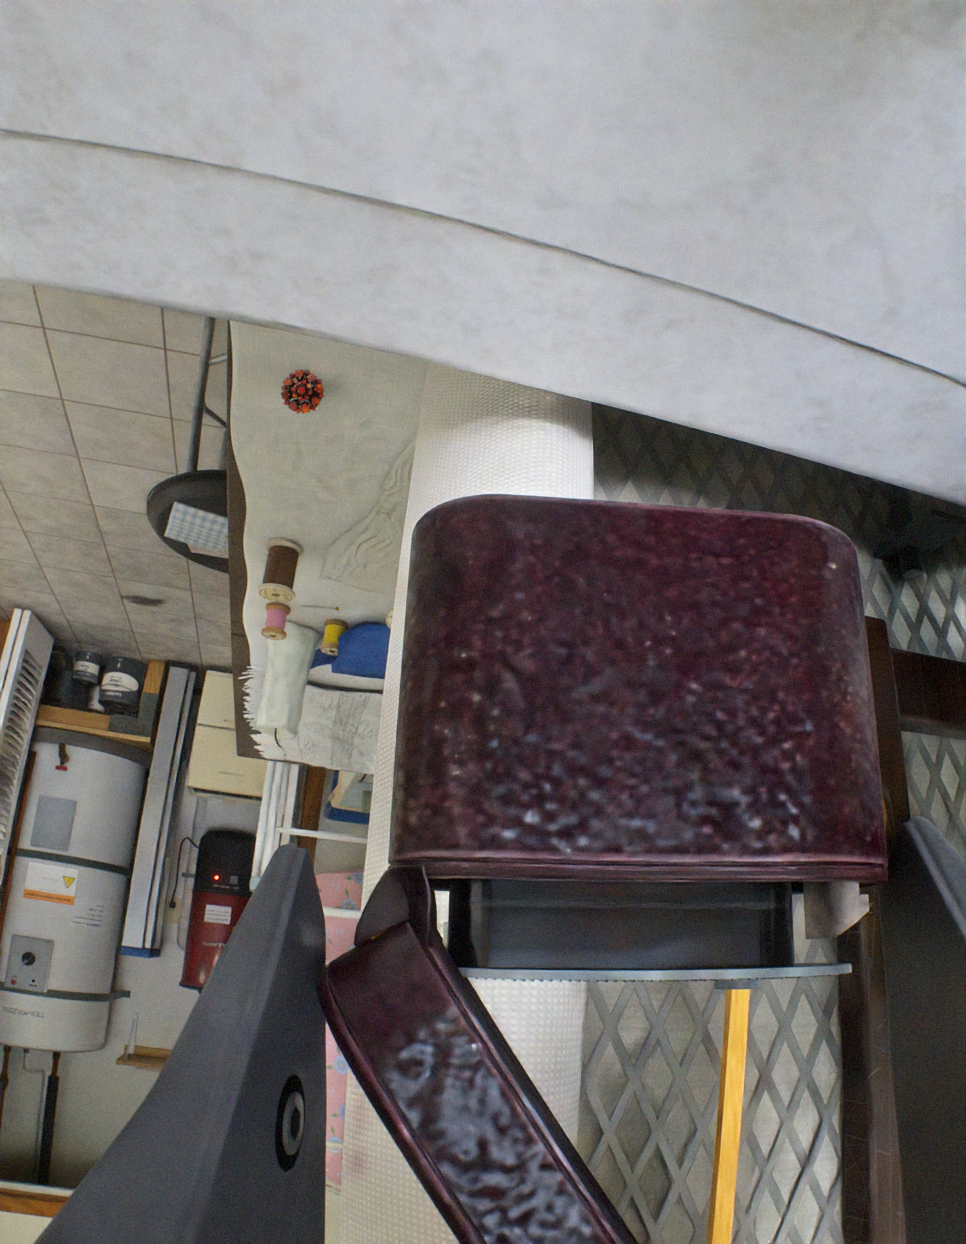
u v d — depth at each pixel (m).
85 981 3.030
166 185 0.131
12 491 2.153
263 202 0.135
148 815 3.168
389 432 0.567
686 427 0.279
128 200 0.134
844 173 0.123
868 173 0.123
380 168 0.128
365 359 0.497
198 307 0.160
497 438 0.210
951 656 0.276
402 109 0.117
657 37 0.105
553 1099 0.146
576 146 0.123
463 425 0.224
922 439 0.189
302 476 0.621
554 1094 0.147
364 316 0.162
